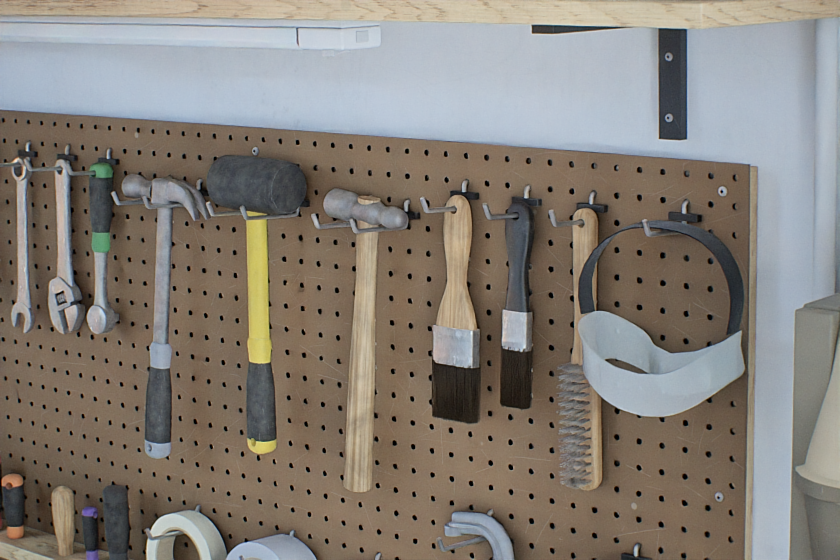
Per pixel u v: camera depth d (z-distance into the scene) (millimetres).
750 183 1684
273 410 2060
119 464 2310
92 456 2343
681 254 1730
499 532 1898
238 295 2126
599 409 1801
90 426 2337
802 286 1681
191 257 2168
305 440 2089
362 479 1986
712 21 1441
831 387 1315
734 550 1738
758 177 1695
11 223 2383
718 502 1742
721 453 1733
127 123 2208
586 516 1847
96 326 2244
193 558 2244
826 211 1630
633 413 1792
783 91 1665
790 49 1654
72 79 2304
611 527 1828
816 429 1329
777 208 1687
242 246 2110
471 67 1894
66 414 2365
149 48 2204
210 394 2181
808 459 1334
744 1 1473
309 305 2055
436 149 1905
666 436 1770
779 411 1716
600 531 1838
